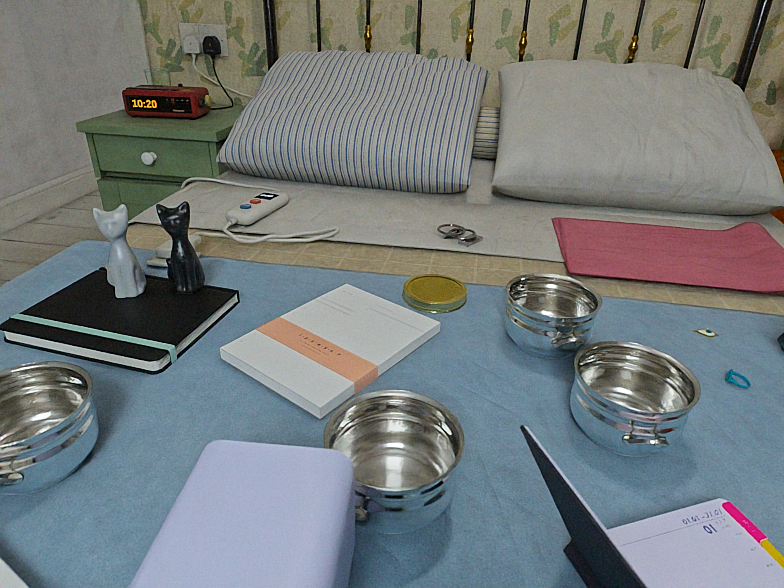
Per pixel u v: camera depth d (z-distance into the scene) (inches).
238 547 11.05
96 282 27.84
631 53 54.96
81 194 111.26
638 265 33.00
